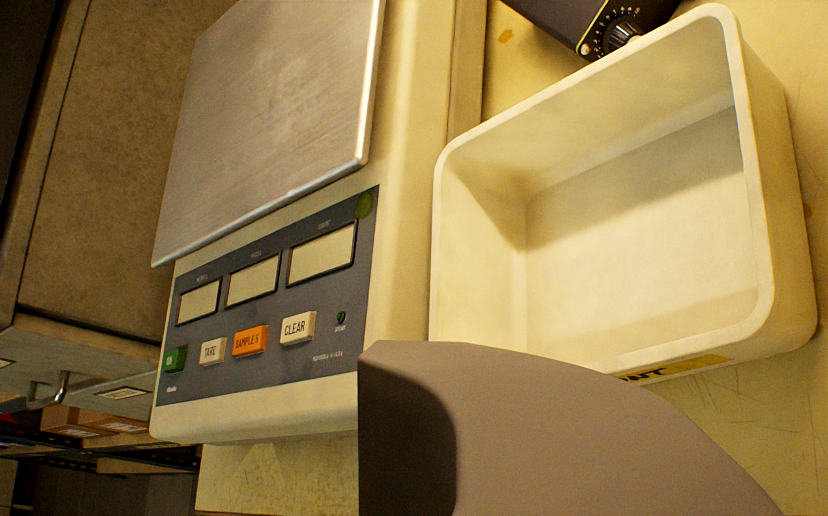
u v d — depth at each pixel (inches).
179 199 24.66
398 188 17.61
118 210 28.92
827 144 13.07
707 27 13.21
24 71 28.62
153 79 30.73
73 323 28.02
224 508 25.24
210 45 26.26
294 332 18.77
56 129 28.07
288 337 18.92
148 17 31.06
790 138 13.32
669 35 13.50
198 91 25.93
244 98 22.82
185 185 24.58
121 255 28.67
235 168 22.00
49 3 29.66
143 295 28.90
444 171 17.43
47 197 27.38
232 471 25.42
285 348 19.16
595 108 15.53
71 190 27.96
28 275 26.49
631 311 15.21
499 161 17.51
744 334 11.05
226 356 21.39
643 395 2.44
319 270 18.90
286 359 19.00
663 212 15.21
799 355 12.57
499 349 3.76
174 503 100.65
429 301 17.48
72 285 27.37
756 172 11.53
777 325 11.45
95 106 29.08
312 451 22.31
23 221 26.64
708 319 13.88
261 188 20.44
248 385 20.08
